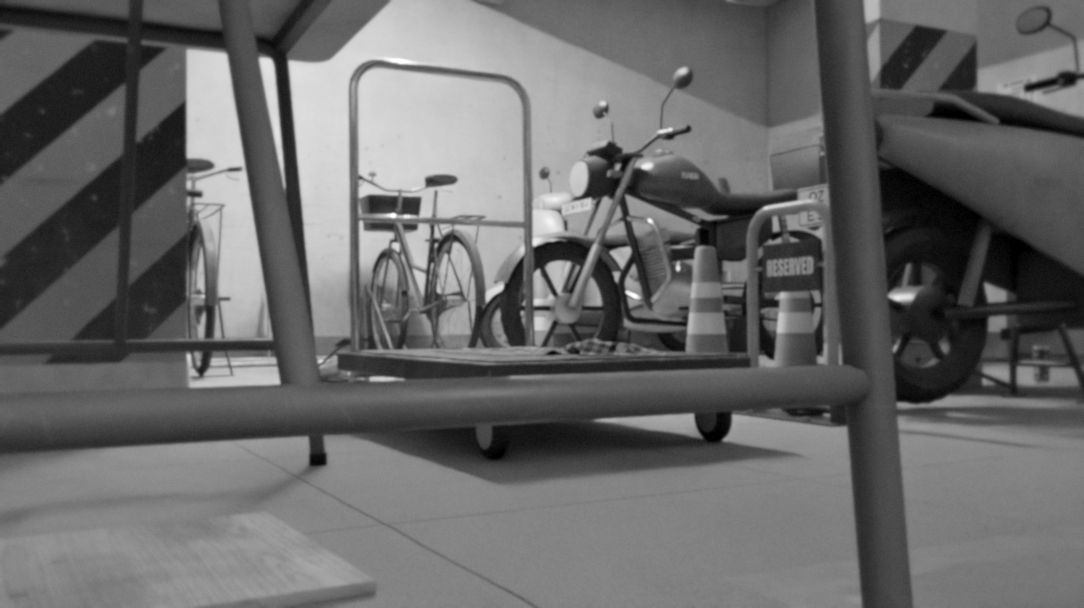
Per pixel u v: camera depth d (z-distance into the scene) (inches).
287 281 15.53
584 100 272.66
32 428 12.49
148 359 84.07
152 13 57.30
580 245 168.40
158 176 84.74
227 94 229.79
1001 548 38.73
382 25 247.02
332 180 240.49
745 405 17.66
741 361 71.92
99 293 82.47
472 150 257.27
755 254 96.03
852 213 18.88
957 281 101.64
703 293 116.28
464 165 256.17
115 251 83.09
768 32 300.87
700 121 290.11
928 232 99.22
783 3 294.66
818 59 19.25
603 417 16.56
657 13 284.11
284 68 62.35
